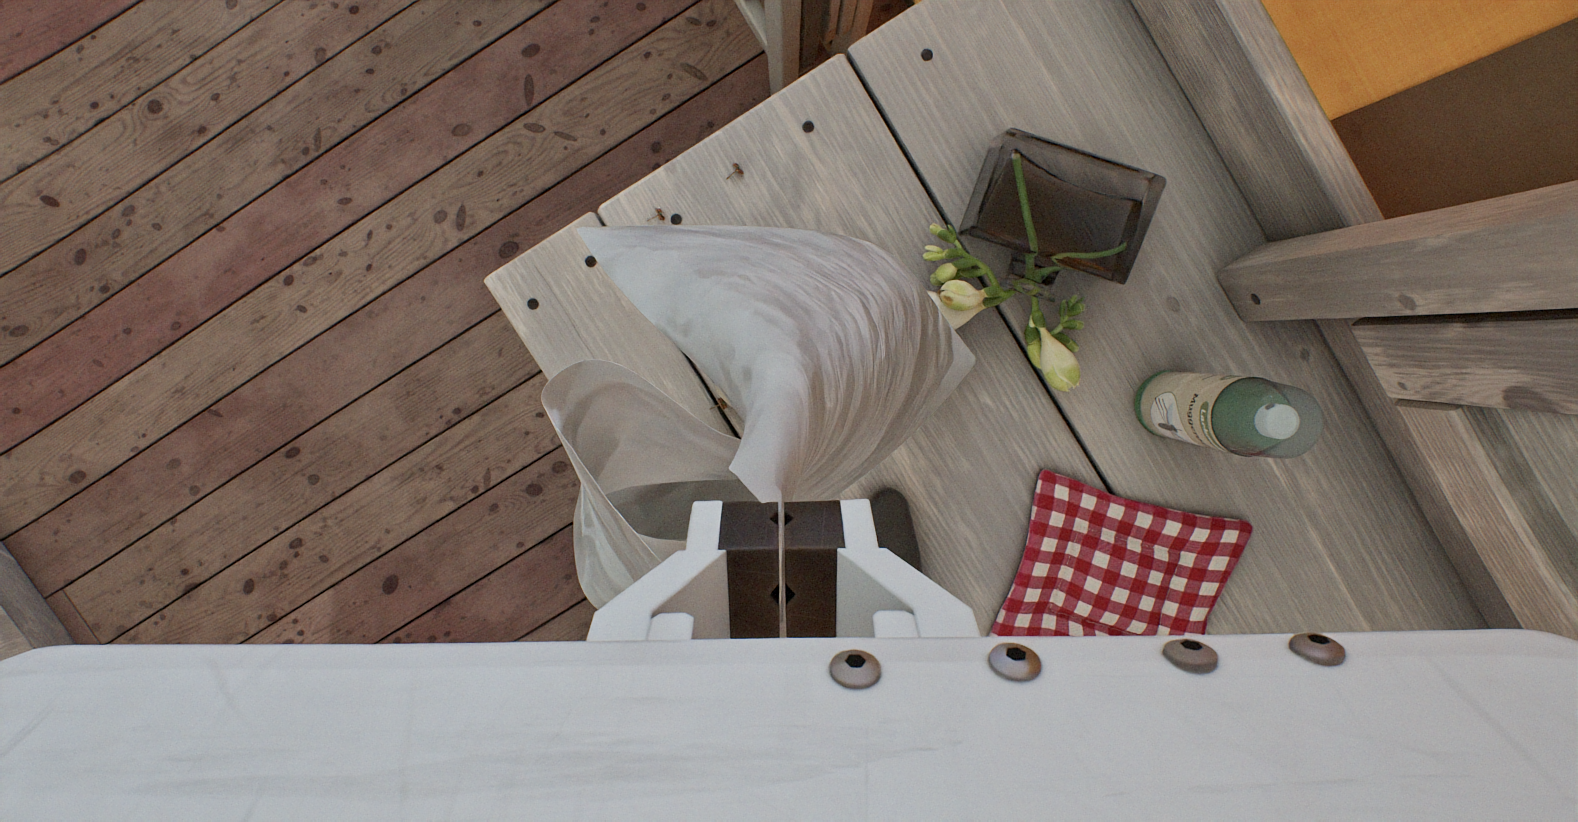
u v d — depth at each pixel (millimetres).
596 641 110
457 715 98
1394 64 597
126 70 1445
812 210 606
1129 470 618
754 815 86
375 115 1446
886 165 603
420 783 90
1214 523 609
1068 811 86
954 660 104
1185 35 553
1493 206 390
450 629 1517
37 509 1508
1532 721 95
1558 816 85
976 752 92
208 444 1495
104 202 1462
